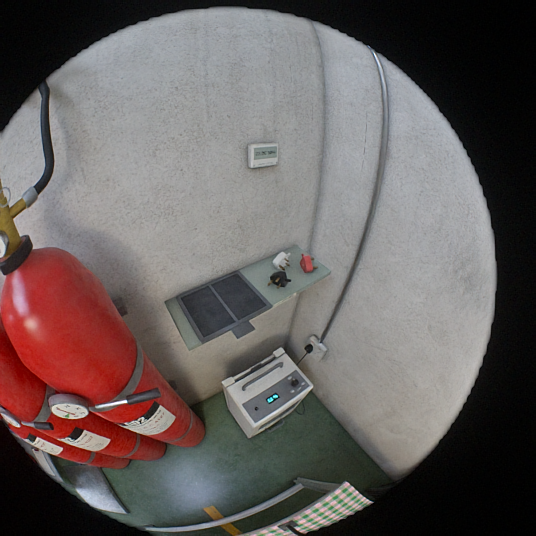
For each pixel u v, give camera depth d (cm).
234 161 54.7
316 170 71.6
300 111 52.9
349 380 100.0
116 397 38.3
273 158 57.7
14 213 20.4
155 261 60.7
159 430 62.4
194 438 100.1
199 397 136.9
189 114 40.9
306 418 126.7
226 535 50.4
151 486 87.4
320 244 90.9
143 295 65.1
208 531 54.8
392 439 69.1
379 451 79.4
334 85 45.7
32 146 24.3
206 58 31.7
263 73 40.0
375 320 75.0
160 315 73.7
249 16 21.0
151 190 48.3
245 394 92.4
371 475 73.4
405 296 58.6
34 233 36.0
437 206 37.1
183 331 62.0
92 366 31.3
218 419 132.2
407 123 32.4
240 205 64.7
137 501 72.7
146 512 64.6
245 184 61.1
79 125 29.2
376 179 52.5
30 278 23.4
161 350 85.2
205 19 20.1
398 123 35.4
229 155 52.9
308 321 119.9
